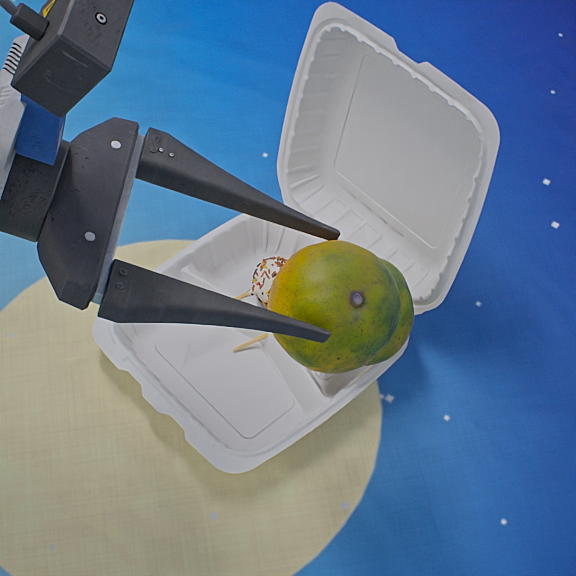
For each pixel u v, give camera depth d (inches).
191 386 35.33
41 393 35.33
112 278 25.16
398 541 32.18
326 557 31.96
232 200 28.22
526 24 44.59
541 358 35.58
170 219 39.23
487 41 44.03
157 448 34.13
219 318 26.04
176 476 33.57
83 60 21.64
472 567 31.63
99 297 25.13
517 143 40.86
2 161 23.19
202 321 26.03
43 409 35.00
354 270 27.50
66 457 34.01
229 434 34.32
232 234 37.34
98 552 32.19
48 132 24.29
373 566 31.76
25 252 38.59
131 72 43.53
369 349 27.72
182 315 25.68
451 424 34.33
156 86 43.03
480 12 45.05
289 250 37.66
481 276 37.48
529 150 40.65
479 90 42.46
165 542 32.35
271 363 35.70
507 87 42.53
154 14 45.48
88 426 34.62
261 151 40.92
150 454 34.02
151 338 36.39
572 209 39.02
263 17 45.15
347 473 33.49
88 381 35.55
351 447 33.98
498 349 35.82
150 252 38.43
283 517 32.72
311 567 31.80
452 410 34.61
